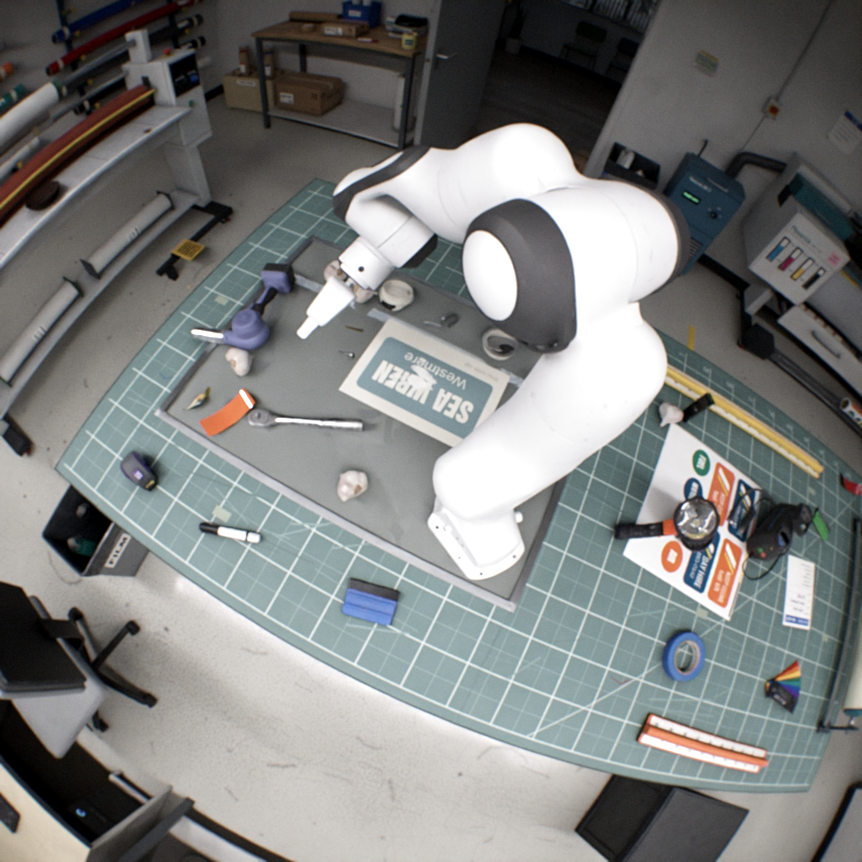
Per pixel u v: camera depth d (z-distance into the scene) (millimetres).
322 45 2045
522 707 734
